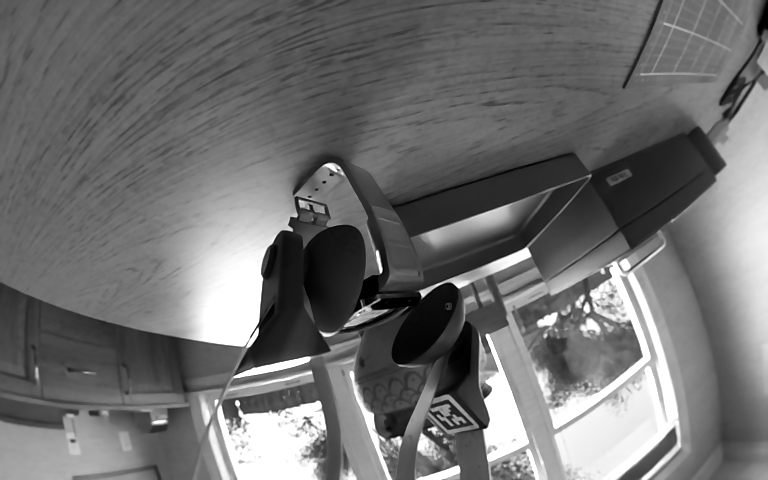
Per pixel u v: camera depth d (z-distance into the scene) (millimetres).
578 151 206
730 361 553
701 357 748
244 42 68
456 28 85
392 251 99
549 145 183
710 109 209
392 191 175
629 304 1067
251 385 1090
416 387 307
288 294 65
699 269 867
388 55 90
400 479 57
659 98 157
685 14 63
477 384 83
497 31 89
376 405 324
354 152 133
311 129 111
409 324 124
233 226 150
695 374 724
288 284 68
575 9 79
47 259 90
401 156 147
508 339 1116
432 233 248
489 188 190
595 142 200
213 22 57
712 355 717
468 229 271
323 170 132
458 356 100
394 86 105
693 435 554
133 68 54
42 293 108
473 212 182
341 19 72
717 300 723
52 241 84
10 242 59
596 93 138
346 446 1020
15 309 304
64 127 51
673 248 1051
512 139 163
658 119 194
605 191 243
